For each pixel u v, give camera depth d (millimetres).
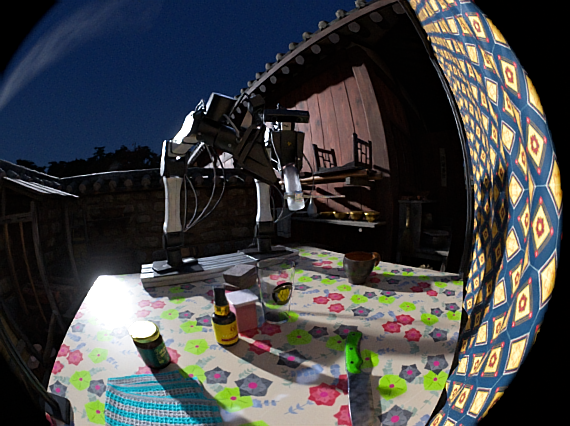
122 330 295
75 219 1553
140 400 117
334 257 901
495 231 117
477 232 280
